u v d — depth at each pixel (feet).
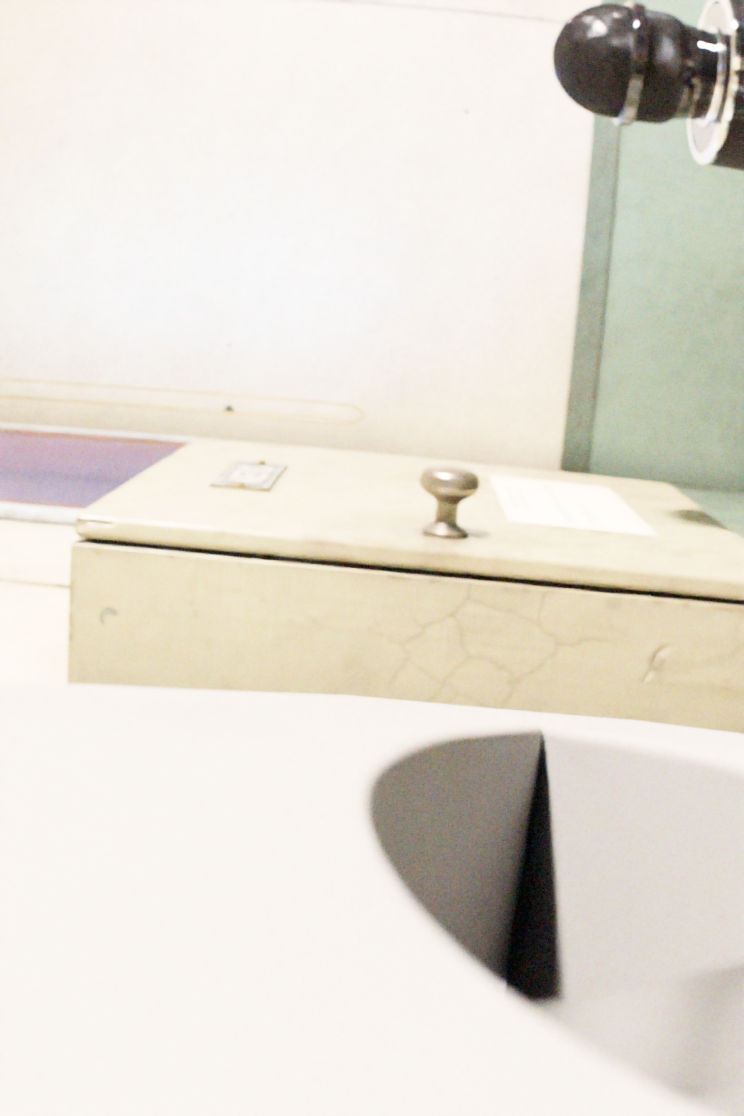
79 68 4.304
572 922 0.228
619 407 4.521
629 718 1.595
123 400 4.581
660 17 1.517
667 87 1.532
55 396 4.586
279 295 4.477
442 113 4.306
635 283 4.417
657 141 4.295
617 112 1.584
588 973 0.222
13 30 4.273
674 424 4.526
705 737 0.242
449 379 4.523
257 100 4.317
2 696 0.179
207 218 4.422
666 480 4.574
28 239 4.456
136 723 0.169
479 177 4.354
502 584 1.563
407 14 4.225
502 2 4.191
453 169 4.351
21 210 4.432
